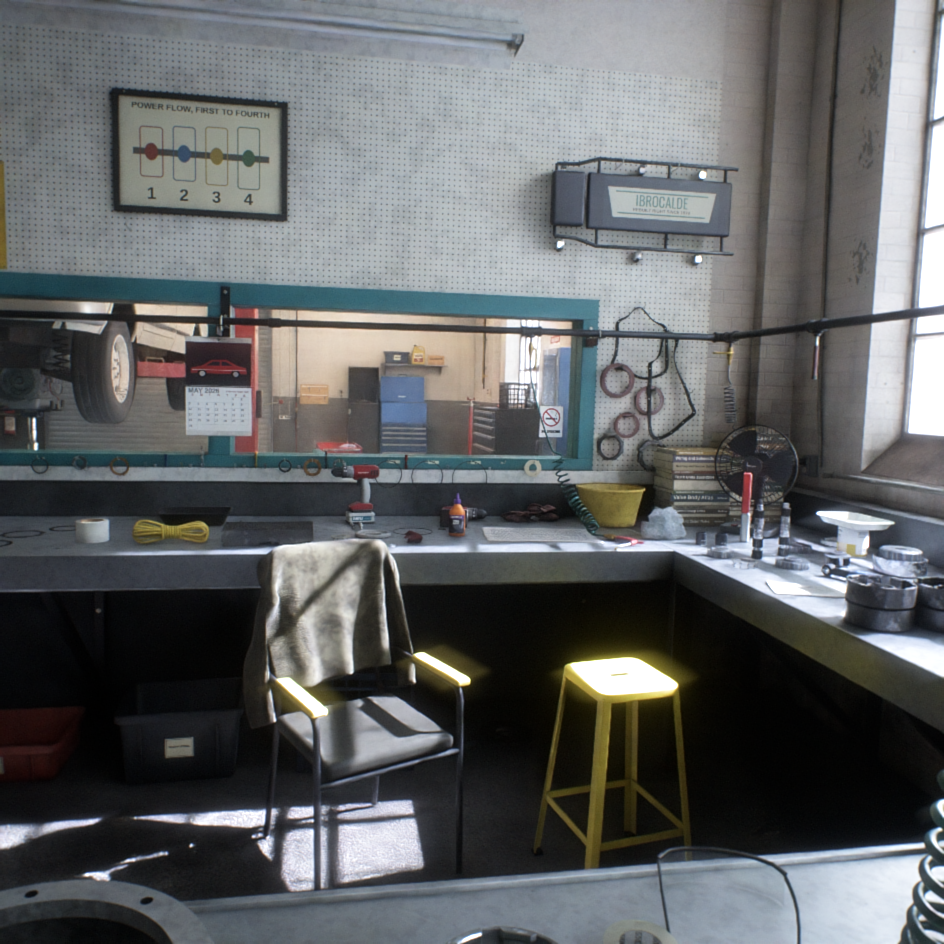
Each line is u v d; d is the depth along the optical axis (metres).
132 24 2.801
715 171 3.843
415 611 3.816
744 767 3.274
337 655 2.634
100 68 3.349
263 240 3.528
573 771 3.201
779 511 3.779
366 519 3.487
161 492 3.544
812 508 3.648
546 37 3.644
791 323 3.989
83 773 3.080
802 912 0.925
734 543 3.258
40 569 2.710
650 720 3.723
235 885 2.415
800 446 3.956
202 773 3.049
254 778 3.076
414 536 3.077
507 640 3.909
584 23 3.666
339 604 2.638
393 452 11.710
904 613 2.047
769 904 0.938
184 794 2.942
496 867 2.541
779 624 2.364
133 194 3.413
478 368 12.037
